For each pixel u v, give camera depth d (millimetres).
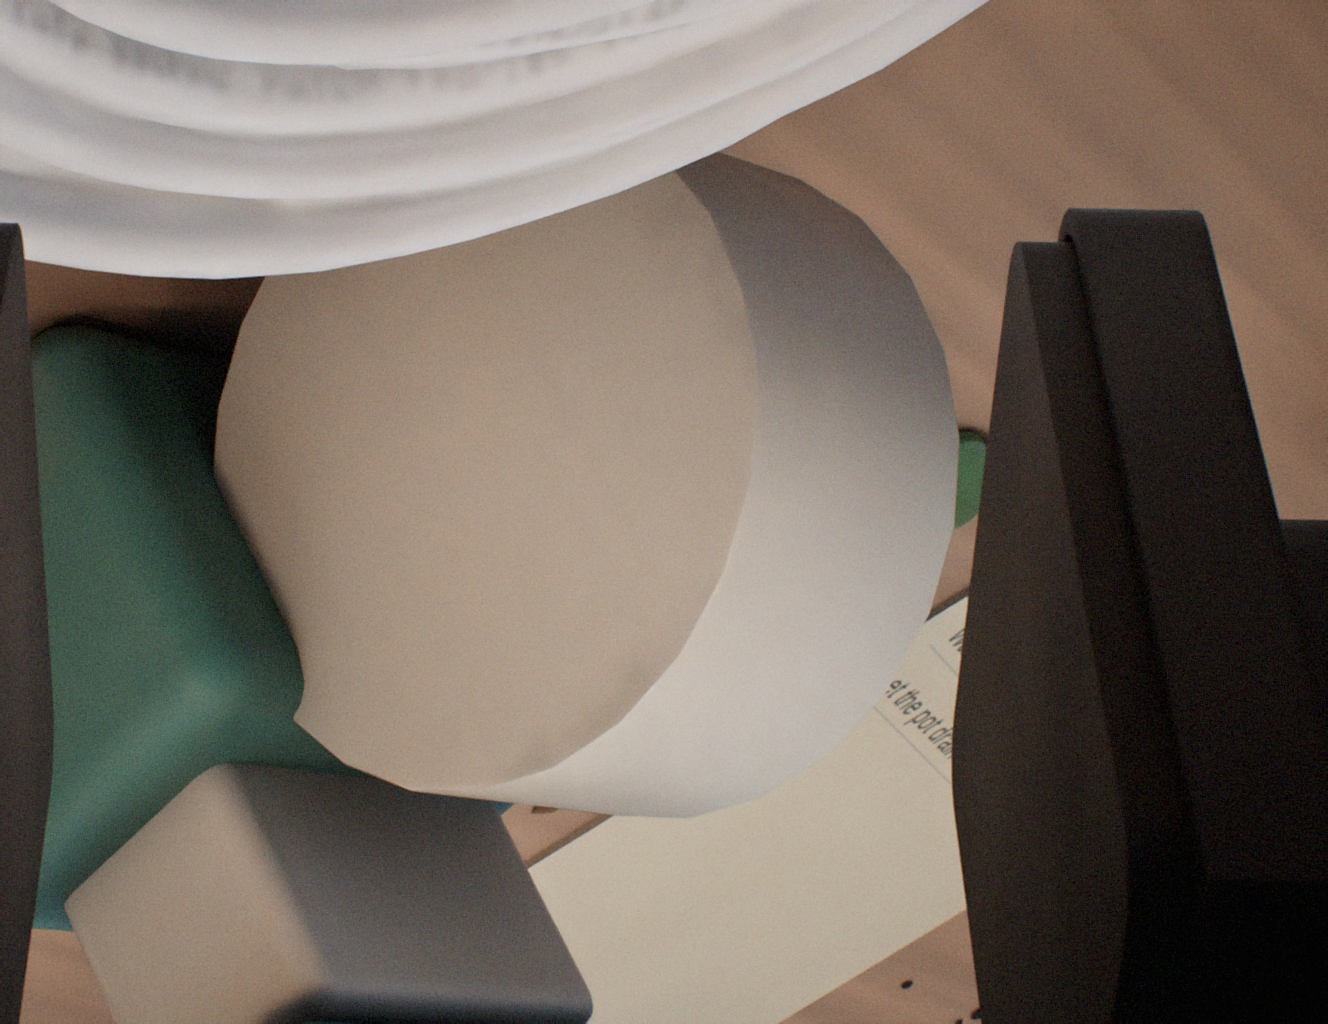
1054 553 144
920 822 607
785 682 373
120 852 393
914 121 446
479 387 379
